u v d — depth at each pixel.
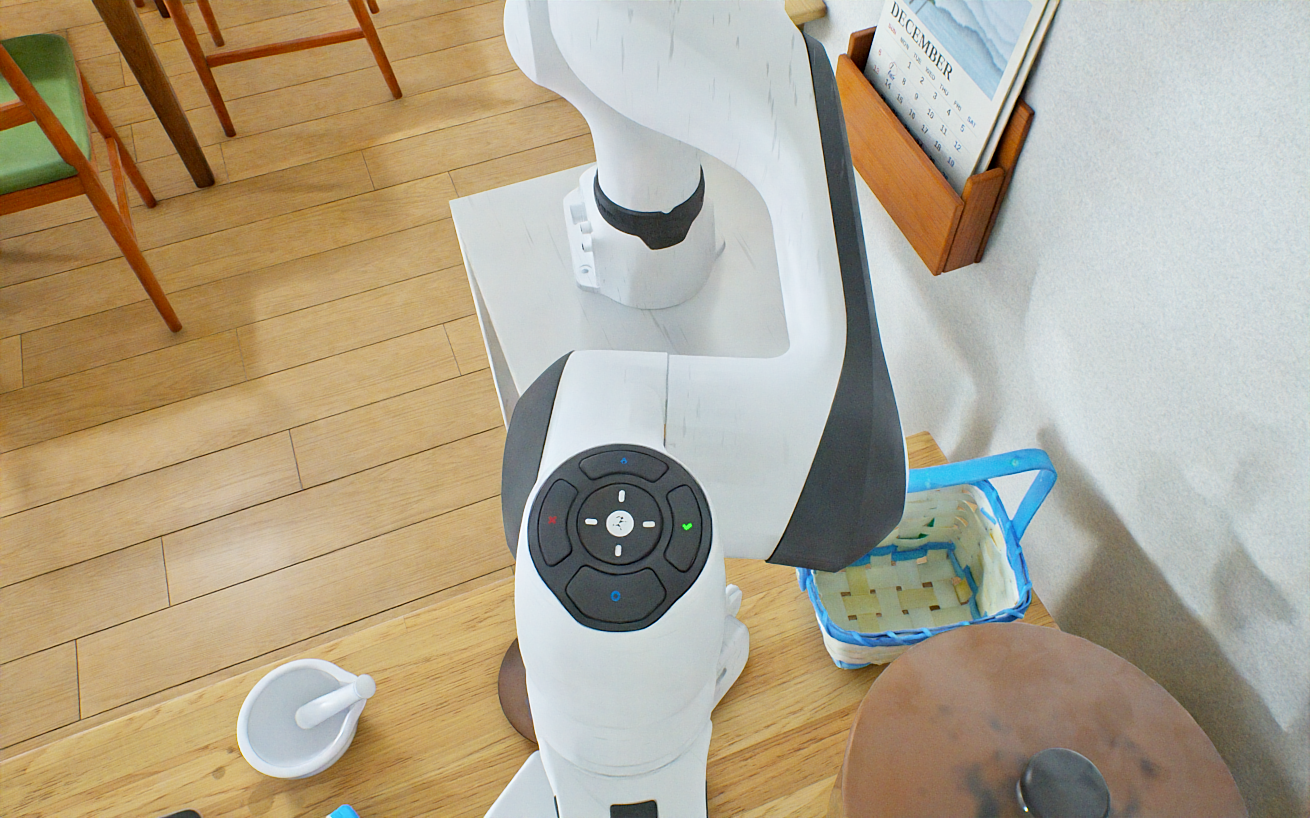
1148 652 1.084
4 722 1.791
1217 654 0.979
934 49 1.070
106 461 2.085
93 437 2.119
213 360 2.225
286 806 0.895
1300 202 0.737
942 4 1.041
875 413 0.449
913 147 1.099
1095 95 0.897
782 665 0.955
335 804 0.894
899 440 0.457
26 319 2.300
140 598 1.914
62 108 1.981
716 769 0.903
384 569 1.935
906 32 1.108
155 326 2.282
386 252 2.396
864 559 0.996
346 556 1.952
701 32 0.473
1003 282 1.119
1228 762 1.018
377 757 0.916
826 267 0.473
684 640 0.380
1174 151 0.832
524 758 0.912
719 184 1.299
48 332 2.278
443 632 0.980
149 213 2.481
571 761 0.463
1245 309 0.814
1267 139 0.747
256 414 2.143
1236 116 0.765
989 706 0.661
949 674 0.680
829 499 0.444
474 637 0.976
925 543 0.992
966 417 1.291
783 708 0.932
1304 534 0.831
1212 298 0.842
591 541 0.374
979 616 0.956
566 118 2.652
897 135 1.118
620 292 1.180
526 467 0.446
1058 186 0.981
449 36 2.852
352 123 2.654
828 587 0.993
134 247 2.084
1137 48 0.835
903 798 0.635
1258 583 0.897
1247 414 0.846
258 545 1.970
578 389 0.454
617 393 0.447
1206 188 0.812
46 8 2.945
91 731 0.936
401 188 2.517
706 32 0.473
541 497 0.385
